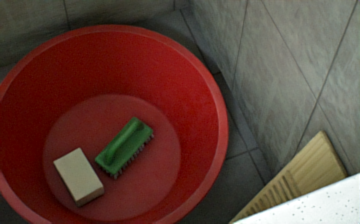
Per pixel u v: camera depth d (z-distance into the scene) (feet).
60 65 4.692
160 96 4.846
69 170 4.554
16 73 4.480
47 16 4.769
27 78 4.557
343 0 2.852
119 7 5.007
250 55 4.301
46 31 4.914
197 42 5.195
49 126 4.814
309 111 3.658
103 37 4.669
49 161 4.726
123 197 4.617
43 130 4.766
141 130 4.710
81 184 4.511
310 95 3.569
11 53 4.975
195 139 4.600
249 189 4.667
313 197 1.945
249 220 1.912
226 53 4.795
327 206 1.933
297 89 3.720
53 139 4.802
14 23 4.691
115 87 4.925
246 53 4.365
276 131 4.312
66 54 4.671
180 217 4.060
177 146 4.793
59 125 4.852
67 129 4.839
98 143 4.794
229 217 4.575
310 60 3.413
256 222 1.909
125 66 4.810
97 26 4.660
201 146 4.495
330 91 3.304
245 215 4.179
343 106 3.216
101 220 4.538
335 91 3.247
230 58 4.743
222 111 4.379
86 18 4.967
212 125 4.415
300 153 3.662
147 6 5.132
